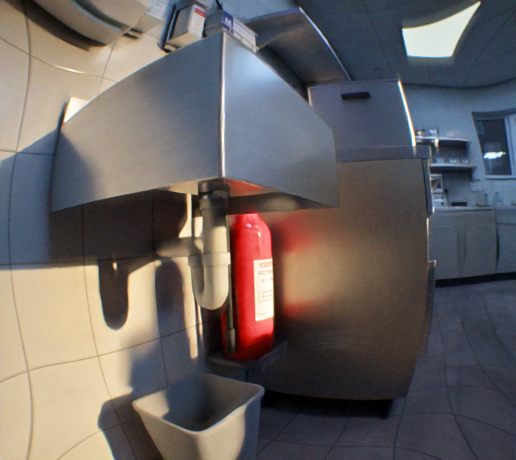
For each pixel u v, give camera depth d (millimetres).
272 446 734
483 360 946
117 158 345
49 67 396
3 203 348
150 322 684
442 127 3257
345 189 877
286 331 963
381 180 825
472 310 1750
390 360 797
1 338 329
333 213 894
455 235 2785
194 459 429
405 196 792
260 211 721
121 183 339
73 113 469
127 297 631
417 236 775
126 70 607
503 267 2399
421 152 761
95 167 370
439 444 570
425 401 796
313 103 979
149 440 590
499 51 2253
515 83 2658
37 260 429
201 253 532
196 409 658
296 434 802
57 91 430
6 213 356
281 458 652
